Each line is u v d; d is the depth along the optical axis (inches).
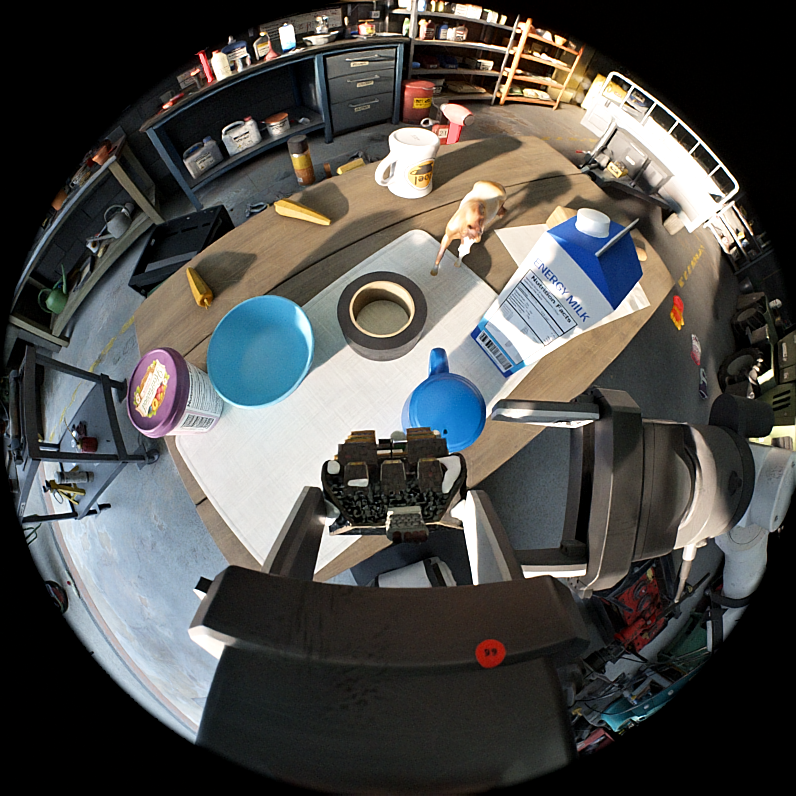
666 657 32.47
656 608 29.38
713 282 64.01
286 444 14.00
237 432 13.91
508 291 10.25
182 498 41.23
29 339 26.64
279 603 2.06
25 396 11.40
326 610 2.07
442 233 16.80
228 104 37.80
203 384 12.01
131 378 9.63
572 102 83.09
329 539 13.31
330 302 15.41
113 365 44.10
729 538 4.46
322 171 30.78
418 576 19.59
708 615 4.40
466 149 19.05
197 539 40.12
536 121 70.16
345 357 14.92
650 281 18.00
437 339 15.37
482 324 13.61
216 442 13.73
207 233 34.92
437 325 15.51
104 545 36.09
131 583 35.44
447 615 2.08
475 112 66.83
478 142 19.50
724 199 21.86
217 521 13.05
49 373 41.11
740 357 44.97
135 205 42.32
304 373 12.32
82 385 42.32
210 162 43.12
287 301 12.73
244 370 13.96
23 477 9.99
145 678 26.81
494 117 67.04
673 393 51.12
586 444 5.87
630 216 62.07
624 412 4.60
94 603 30.40
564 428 47.60
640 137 33.09
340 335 15.11
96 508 33.30
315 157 56.56
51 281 32.40
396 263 16.07
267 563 2.92
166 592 36.70
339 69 33.61
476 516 4.28
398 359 15.06
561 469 46.31
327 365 14.80
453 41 34.90
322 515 4.73
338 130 55.03
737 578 3.44
